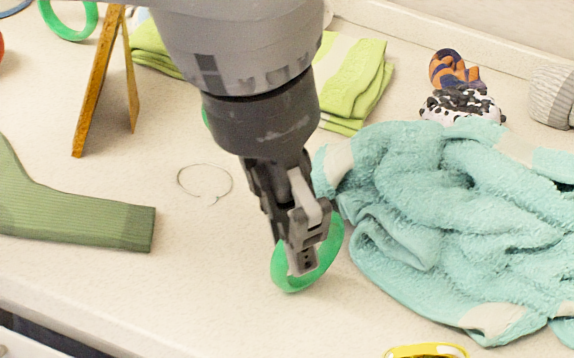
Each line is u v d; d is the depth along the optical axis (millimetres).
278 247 723
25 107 907
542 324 758
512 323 740
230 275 771
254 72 573
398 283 781
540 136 1002
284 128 618
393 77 1051
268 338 724
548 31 1073
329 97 952
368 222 807
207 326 724
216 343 712
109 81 962
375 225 807
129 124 910
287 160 633
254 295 757
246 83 585
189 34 559
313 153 918
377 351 730
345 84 977
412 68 1072
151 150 884
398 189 789
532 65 1075
